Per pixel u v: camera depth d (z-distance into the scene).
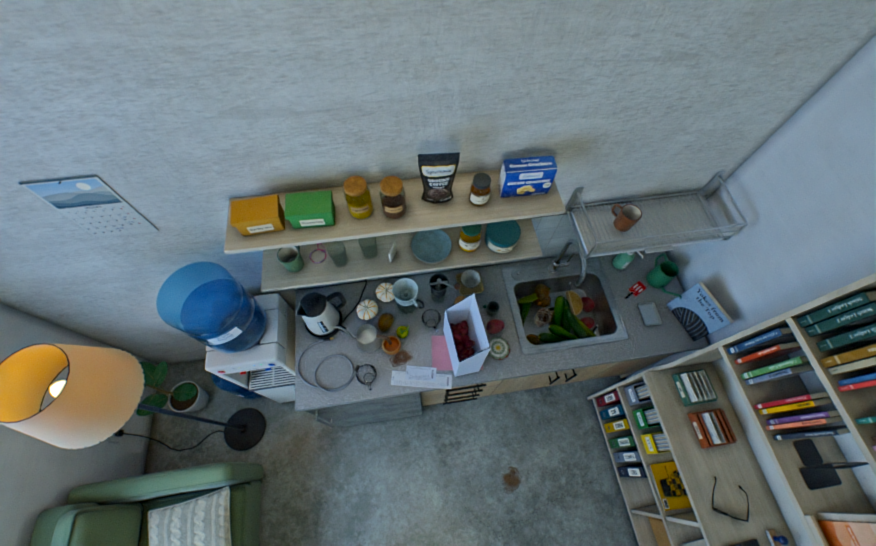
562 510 2.349
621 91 1.165
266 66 0.934
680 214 1.653
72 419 1.191
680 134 1.377
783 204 1.453
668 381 1.843
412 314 1.924
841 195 1.261
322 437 2.503
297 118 1.077
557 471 2.442
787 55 1.140
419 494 2.372
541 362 1.831
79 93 0.923
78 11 0.776
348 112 1.085
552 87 1.114
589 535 2.296
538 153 1.353
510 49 0.990
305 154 1.197
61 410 1.153
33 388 1.323
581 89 1.136
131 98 0.953
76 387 1.173
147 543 1.874
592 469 2.450
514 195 1.334
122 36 0.828
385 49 0.941
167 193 1.254
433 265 1.559
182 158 1.139
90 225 1.326
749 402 1.416
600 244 1.627
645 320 1.929
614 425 2.336
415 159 1.288
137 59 0.875
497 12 0.903
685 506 1.943
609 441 2.419
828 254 1.322
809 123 1.328
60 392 1.136
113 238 1.412
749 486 1.654
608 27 0.978
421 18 0.889
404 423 2.549
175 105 0.987
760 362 1.482
